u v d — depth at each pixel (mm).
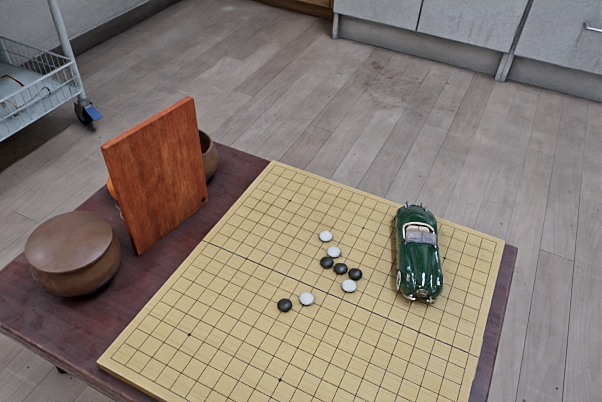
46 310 647
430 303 665
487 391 594
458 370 594
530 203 1214
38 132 1332
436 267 666
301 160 1297
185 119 682
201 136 853
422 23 1644
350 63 1712
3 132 1106
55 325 631
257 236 740
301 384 571
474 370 595
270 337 615
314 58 1727
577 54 1492
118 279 690
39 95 1140
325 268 701
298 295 664
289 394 562
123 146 606
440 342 621
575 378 873
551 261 1076
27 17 1447
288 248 725
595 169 1329
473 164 1319
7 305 650
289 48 1775
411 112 1496
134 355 588
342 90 1574
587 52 1476
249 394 559
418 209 751
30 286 674
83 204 796
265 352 599
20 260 706
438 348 615
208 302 649
